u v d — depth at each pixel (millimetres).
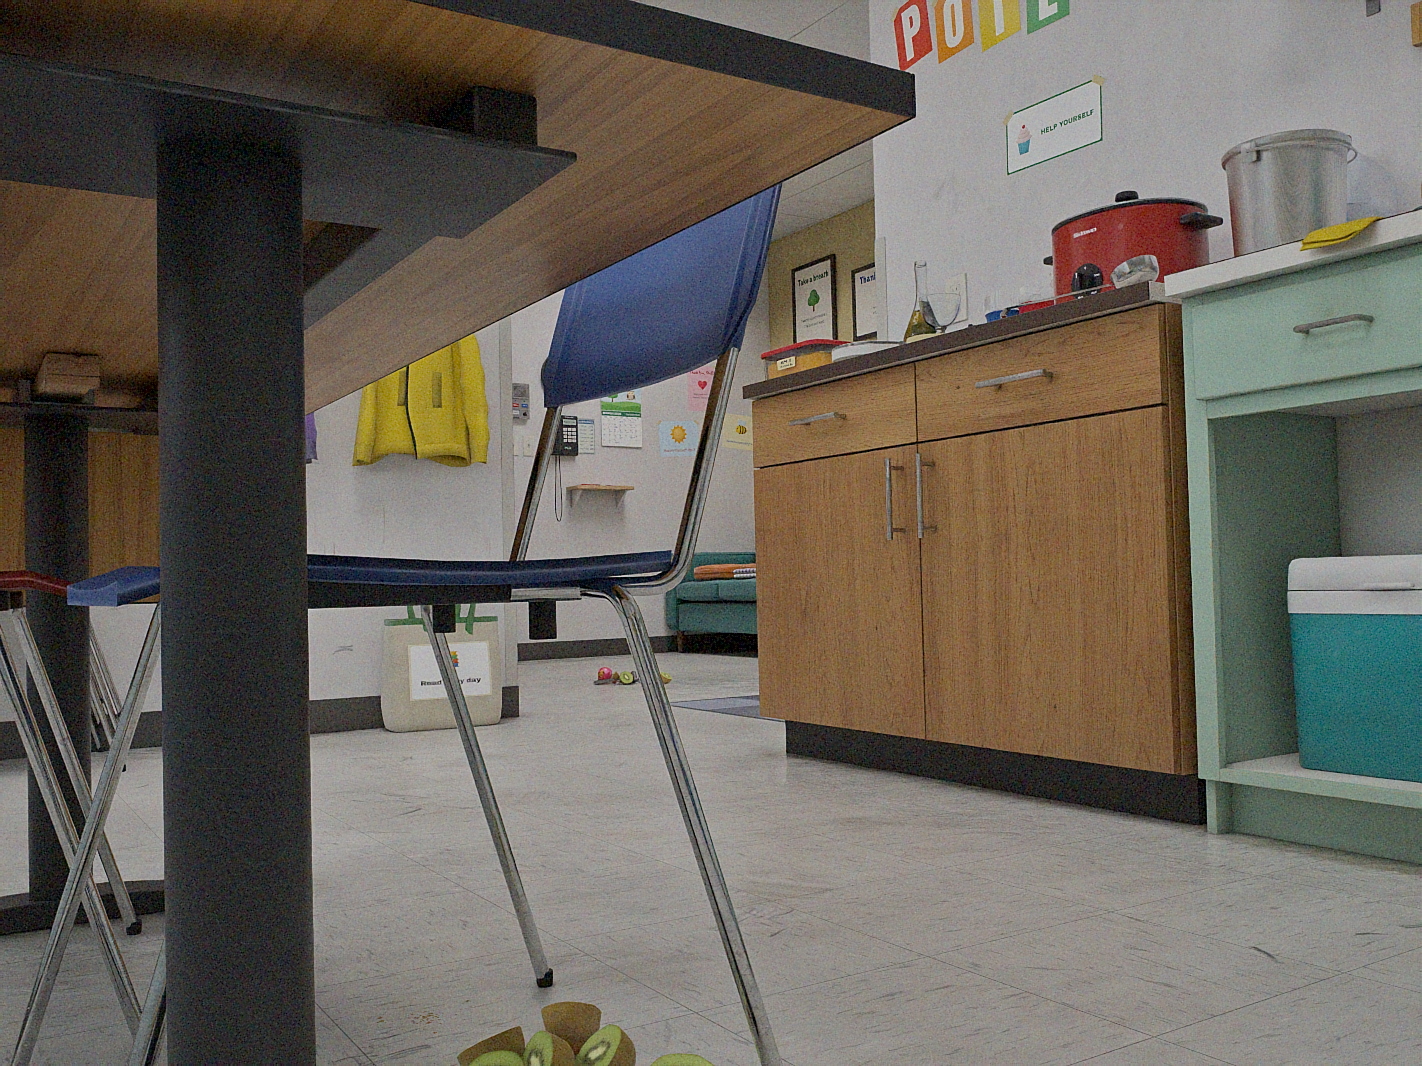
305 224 966
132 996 1146
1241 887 1653
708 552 7566
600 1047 1044
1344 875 1701
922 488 2471
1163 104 2523
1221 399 1953
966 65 3002
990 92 2935
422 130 652
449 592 920
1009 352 2319
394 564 823
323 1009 1261
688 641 7599
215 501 643
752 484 7899
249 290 653
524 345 7097
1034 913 1554
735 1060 1102
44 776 1125
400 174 714
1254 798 1973
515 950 1451
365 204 768
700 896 1680
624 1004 1256
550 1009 1117
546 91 717
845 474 2736
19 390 1616
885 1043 1133
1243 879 1695
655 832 2118
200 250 647
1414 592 1780
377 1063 1114
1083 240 2264
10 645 3283
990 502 2362
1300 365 1819
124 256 1043
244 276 652
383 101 725
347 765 3011
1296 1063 1061
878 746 2754
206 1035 635
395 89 708
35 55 650
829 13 4760
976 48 2973
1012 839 1991
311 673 3698
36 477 1611
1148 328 2053
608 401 7362
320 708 3704
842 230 7370
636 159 837
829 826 2133
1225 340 1925
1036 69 2812
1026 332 2278
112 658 3413
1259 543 2072
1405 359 1689
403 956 1437
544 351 7162
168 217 654
